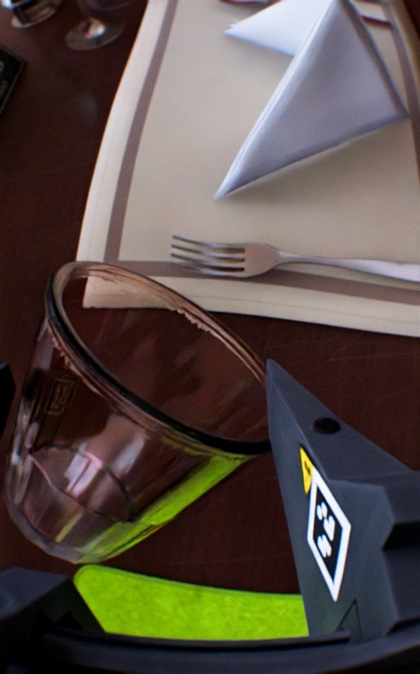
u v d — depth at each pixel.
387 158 0.301
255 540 0.271
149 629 0.264
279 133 0.271
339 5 0.194
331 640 0.051
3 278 0.323
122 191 0.320
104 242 0.314
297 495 0.089
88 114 0.342
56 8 0.380
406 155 0.300
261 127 0.259
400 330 0.280
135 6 0.367
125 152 0.326
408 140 0.302
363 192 0.299
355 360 0.284
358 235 0.294
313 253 0.294
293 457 0.091
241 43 0.336
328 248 0.294
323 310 0.287
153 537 0.279
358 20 0.207
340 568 0.061
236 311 0.293
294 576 0.263
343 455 0.074
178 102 0.330
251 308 0.292
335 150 0.308
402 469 0.068
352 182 0.302
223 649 0.052
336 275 0.290
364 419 0.276
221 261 0.301
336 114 0.274
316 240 0.296
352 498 0.057
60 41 0.369
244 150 0.277
